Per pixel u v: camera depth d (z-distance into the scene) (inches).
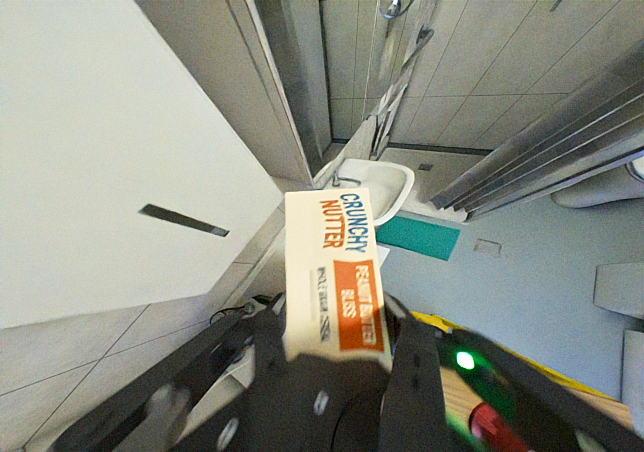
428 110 51.19
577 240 43.02
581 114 20.87
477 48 36.06
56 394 10.72
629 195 35.63
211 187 7.09
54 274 4.51
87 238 4.69
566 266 41.35
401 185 30.32
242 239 10.81
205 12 5.27
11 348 7.97
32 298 4.40
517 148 28.60
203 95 5.25
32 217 3.77
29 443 10.86
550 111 23.69
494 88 41.03
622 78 18.03
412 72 44.00
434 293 45.50
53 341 9.19
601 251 40.98
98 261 5.16
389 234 55.27
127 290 6.35
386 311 3.68
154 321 14.37
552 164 29.36
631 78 17.40
